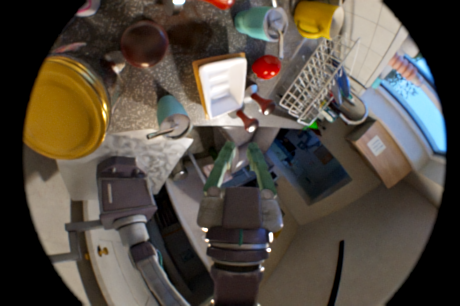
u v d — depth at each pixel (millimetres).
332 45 251
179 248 2474
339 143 1318
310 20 111
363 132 655
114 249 430
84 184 225
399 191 467
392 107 344
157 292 110
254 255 66
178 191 1477
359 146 666
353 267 409
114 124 134
